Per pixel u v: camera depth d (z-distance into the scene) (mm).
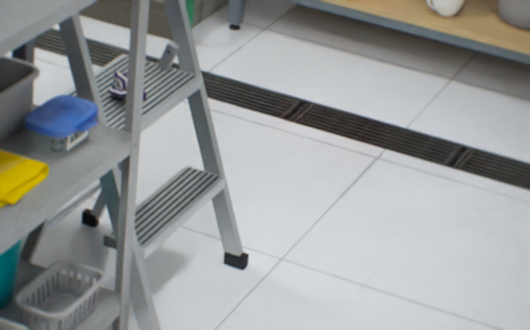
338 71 4636
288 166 4074
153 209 3352
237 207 3858
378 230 3822
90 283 3189
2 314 3142
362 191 3991
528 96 4604
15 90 2934
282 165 4076
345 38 4862
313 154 4148
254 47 4735
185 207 3373
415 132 4325
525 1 4505
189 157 4068
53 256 3578
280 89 4488
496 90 4621
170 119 4252
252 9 5001
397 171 4106
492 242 3822
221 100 4404
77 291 3209
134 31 2972
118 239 3196
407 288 3598
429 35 4560
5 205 2777
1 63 3053
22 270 3293
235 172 4018
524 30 4554
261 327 3401
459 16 4604
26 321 3113
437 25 4533
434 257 3733
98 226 3715
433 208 3946
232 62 4623
